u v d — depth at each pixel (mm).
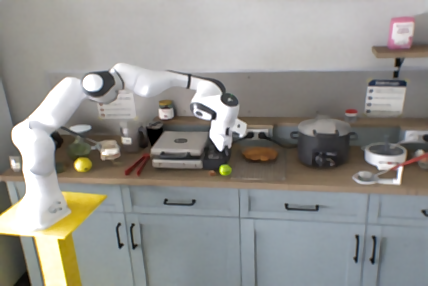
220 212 2211
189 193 2201
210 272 2379
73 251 2082
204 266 2369
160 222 2287
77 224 1858
